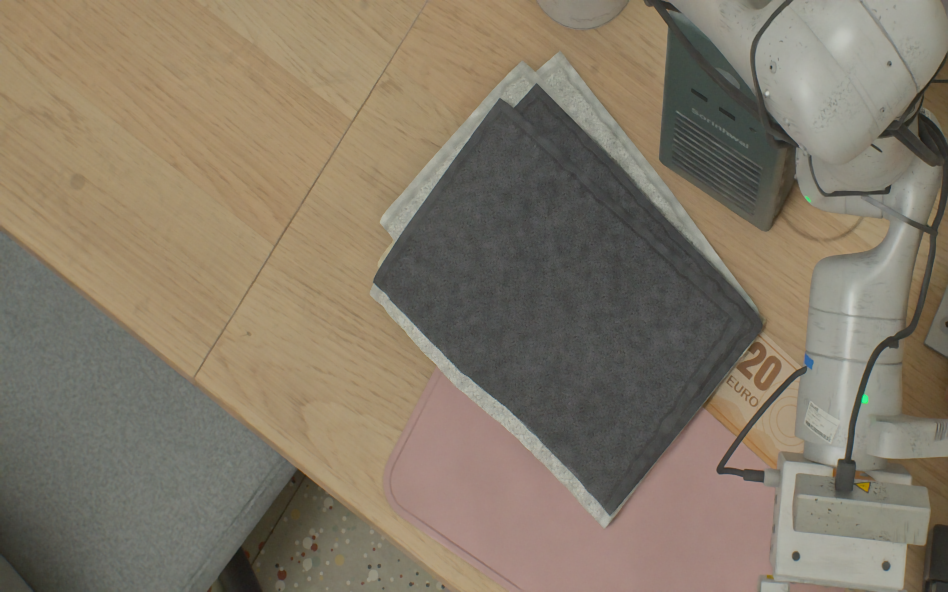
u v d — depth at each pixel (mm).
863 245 2032
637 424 1958
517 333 1974
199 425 2273
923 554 1967
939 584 1903
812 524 1670
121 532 2245
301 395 1995
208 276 2020
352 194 2039
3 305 2294
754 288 2022
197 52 2069
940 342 2007
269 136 2051
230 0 2082
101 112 2055
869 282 1749
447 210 2003
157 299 2014
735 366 1998
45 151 2046
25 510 2246
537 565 1960
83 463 2255
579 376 1966
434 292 1987
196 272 2020
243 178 2041
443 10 2081
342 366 2001
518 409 1950
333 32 2075
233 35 2074
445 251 1993
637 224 2001
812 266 2027
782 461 1773
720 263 2018
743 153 1907
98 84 2061
